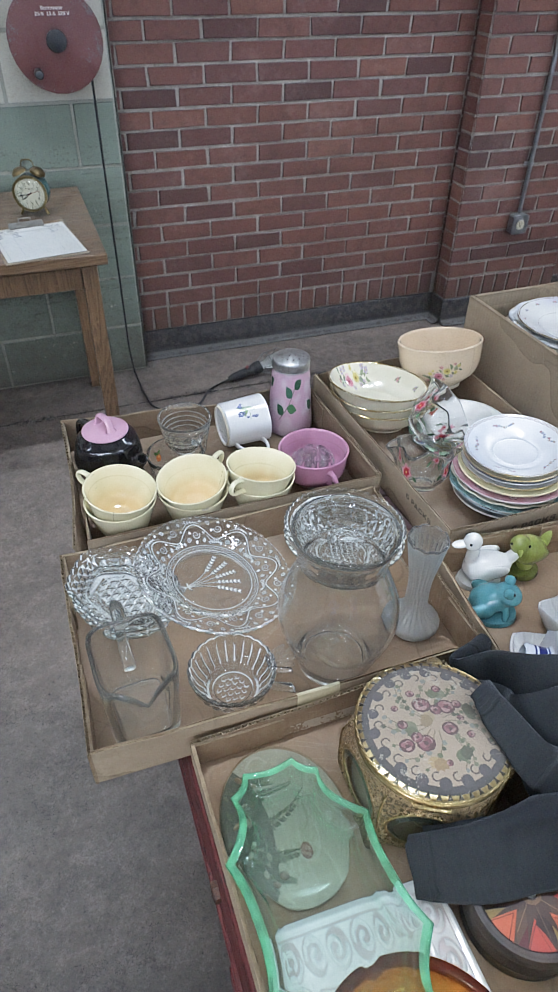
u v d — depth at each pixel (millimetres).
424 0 2545
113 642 824
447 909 590
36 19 2024
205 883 1358
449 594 826
